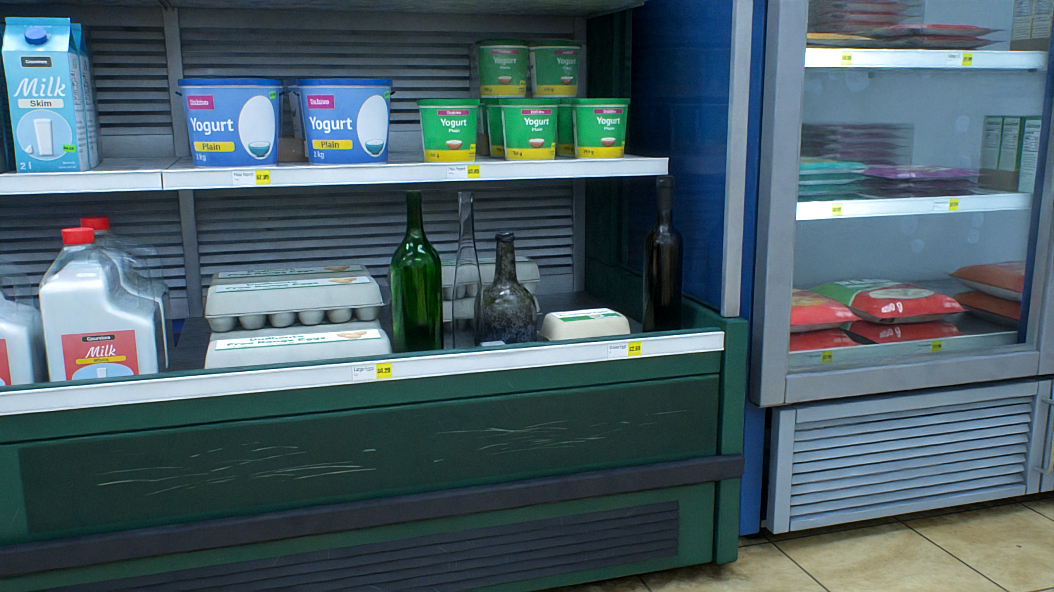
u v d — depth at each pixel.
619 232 2.070
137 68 1.879
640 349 1.537
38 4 1.797
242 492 1.395
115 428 1.322
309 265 2.057
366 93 1.582
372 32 2.011
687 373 1.578
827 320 1.818
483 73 1.903
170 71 1.889
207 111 1.520
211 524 1.372
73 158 1.463
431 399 1.453
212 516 1.389
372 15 1.983
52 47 1.428
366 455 1.440
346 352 1.517
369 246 2.105
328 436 1.416
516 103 1.665
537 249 2.211
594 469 1.564
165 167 1.604
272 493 1.409
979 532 1.854
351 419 1.421
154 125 1.922
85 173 1.455
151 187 1.490
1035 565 1.723
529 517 1.546
